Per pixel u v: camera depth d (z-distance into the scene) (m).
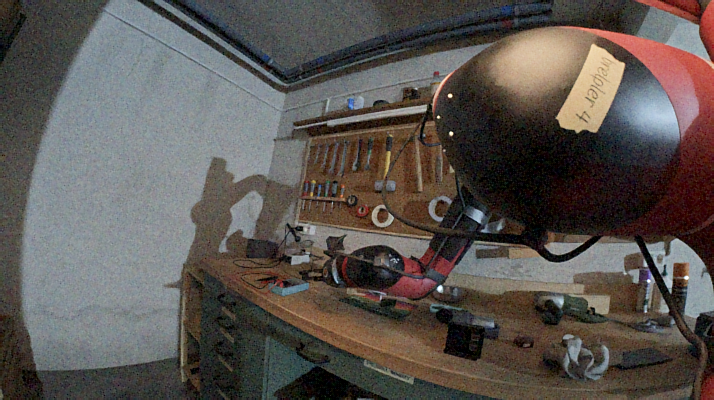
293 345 0.593
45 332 0.475
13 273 0.406
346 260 0.487
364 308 0.688
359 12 1.169
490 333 0.482
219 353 0.707
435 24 1.037
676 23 0.383
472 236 0.151
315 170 1.521
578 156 0.068
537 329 0.507
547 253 0.120
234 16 1.230
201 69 1.317
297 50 1.544
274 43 1.481
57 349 0.500
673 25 0.403
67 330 0.580
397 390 0.417
